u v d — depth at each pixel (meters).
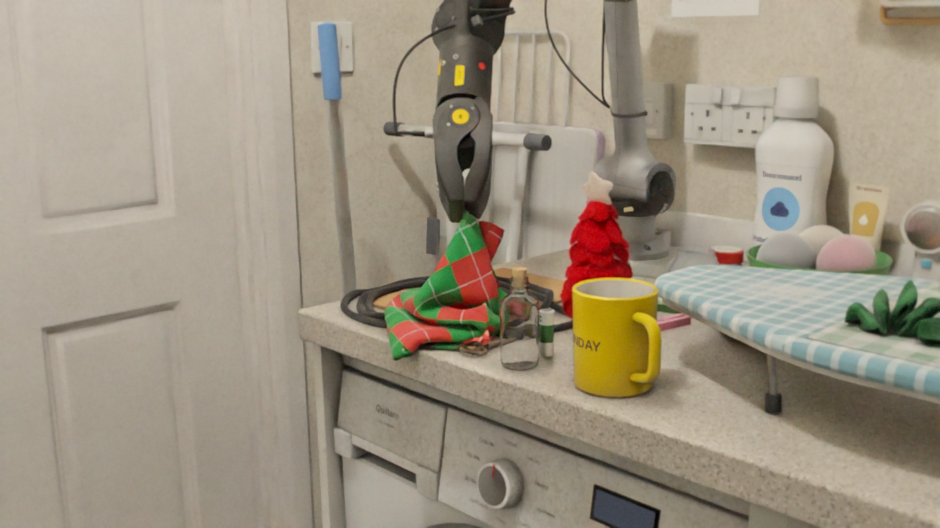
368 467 1.245
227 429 1.774
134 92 1.563
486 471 1.044
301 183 1.725
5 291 1.469
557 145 1.668
